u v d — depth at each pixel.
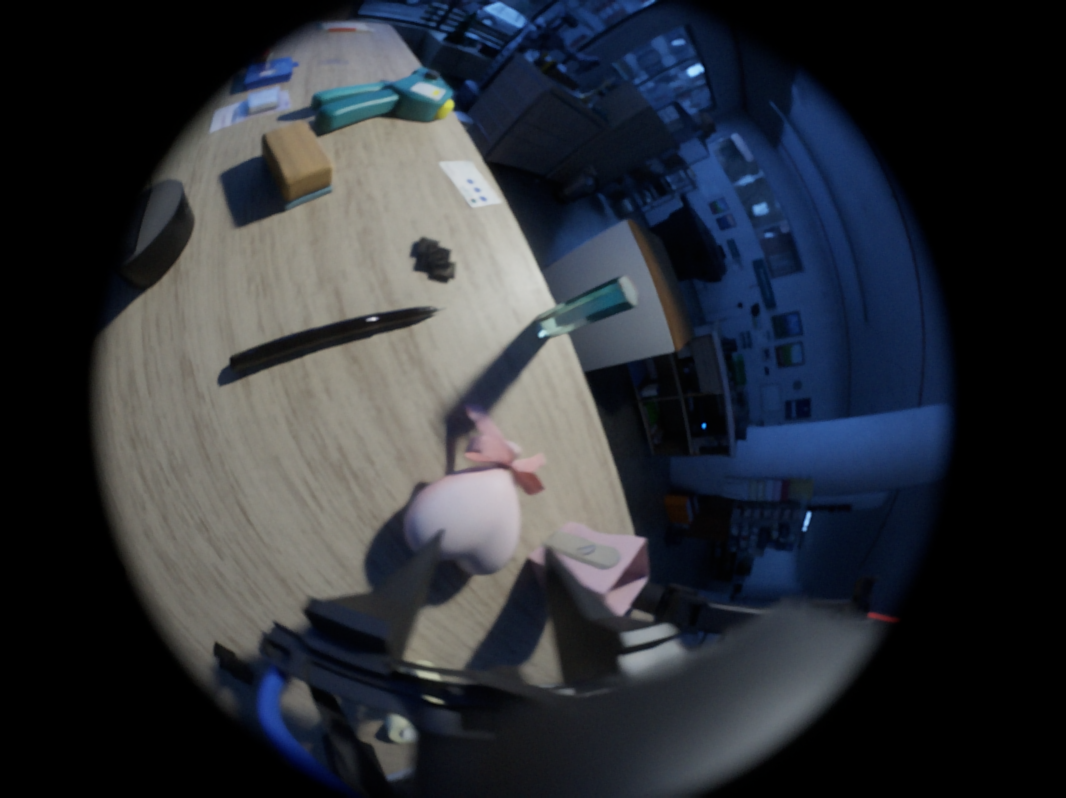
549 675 0.228
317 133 0.110
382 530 0.155
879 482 0.725
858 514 1.862
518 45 0.726
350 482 0.146
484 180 0.249
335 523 0.134
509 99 0.918
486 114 1.078
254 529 0.093
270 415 0.114
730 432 1.609
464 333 0.218
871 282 1.145
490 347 0.234
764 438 2.056
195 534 0.056
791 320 3.997
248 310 0.103
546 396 0.273
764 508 2.104
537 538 0.245
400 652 0.060
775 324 4.400
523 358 0.258
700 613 0.237
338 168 0.136
